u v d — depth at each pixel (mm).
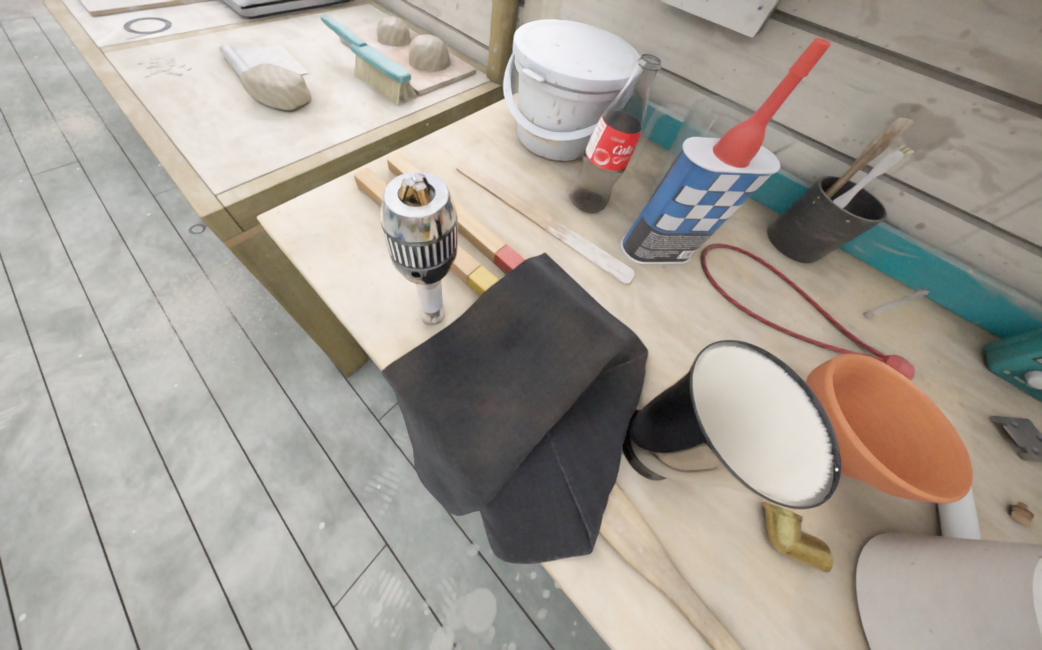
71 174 1407
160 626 724
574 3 606
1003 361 398
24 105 1614
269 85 578
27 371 970
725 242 489
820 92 451
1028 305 412
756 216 535
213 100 606
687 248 425
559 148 527
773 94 285
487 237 408
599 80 419
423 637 765
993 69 352
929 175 424
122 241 1255
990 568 211
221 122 573
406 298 368
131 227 1295
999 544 225
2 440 873
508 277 376
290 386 1037
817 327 418
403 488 922
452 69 770
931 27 364
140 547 791
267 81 579
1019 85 347
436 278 264
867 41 399
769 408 228
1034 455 351
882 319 440
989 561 215
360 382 1070
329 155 562
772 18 444
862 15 391
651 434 251
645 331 383
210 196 478
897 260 474
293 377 1053
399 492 916
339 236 406
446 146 538
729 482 188
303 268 373
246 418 972
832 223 425
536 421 296
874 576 257
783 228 480
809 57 257
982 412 377
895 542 267
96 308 1099
